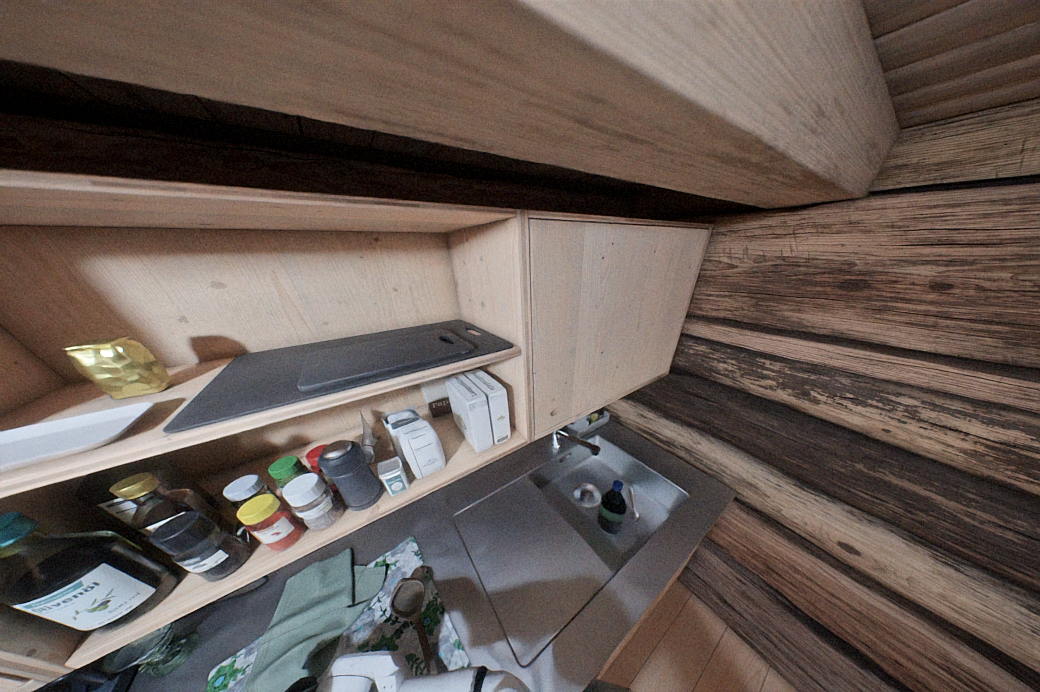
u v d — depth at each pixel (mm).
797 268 577
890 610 650
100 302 362
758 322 666
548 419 598
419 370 378
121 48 102
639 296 604
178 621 594
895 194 456
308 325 505
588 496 1045
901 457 583
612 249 488
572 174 659
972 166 417
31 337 343
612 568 786
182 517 315
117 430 260
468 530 775
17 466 213
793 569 793
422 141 444
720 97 160
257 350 477
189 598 324
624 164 258
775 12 157
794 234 563
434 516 817
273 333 480
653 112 161
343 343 502
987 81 321
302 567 692
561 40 105
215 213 269
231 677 510
